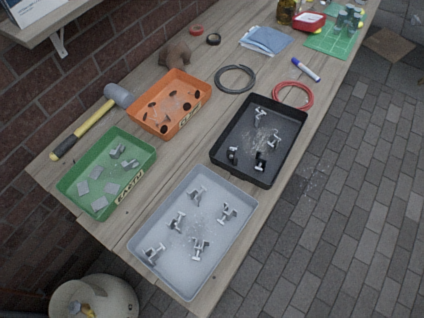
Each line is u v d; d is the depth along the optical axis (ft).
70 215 3.551
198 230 2.023
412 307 3.899
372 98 6.449
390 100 6.407
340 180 5.284
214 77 2.907
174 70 2.884
